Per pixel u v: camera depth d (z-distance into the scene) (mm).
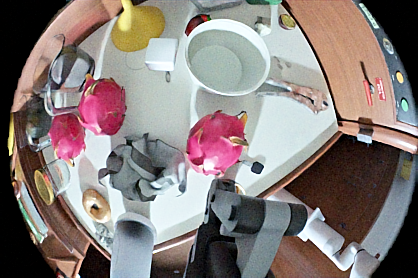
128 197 291
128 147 256
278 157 350
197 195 327
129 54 246
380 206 503
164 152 292
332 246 332
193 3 242
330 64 314
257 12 276
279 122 335
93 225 287
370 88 202
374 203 588
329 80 357
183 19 252
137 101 270
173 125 292
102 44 222
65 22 79
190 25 235
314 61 330
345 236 613
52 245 165
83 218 277
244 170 338
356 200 787
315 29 274
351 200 833
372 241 351
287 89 317
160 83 273
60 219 210
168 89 278
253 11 274
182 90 284
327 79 363
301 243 789
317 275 464
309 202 1160
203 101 296
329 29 226
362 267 93
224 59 285
